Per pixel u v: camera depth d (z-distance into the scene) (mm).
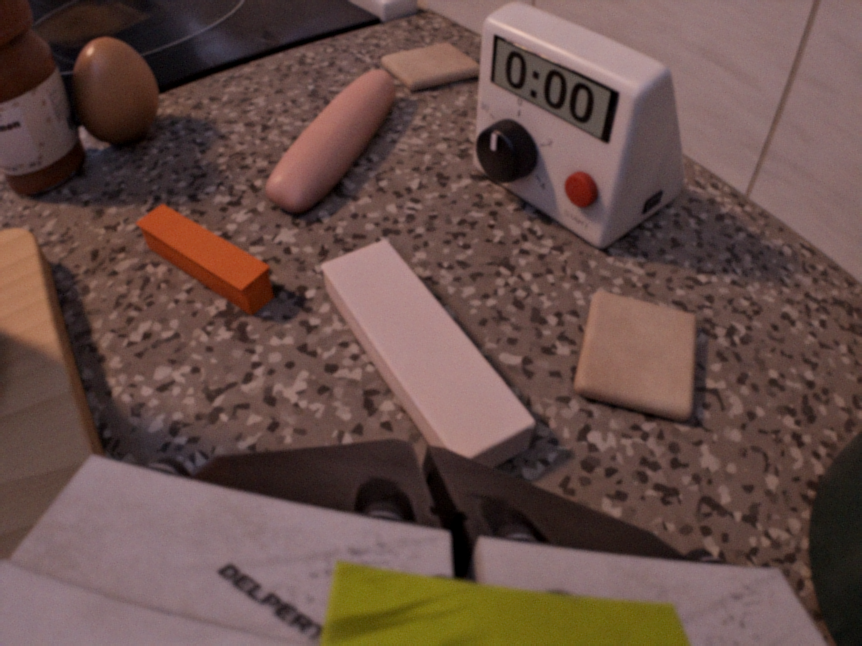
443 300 219
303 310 216
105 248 238
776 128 230
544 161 231
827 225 229
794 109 218
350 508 75
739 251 238
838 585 134
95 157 282
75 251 237
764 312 216
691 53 248
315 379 197
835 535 139
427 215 248
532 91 215
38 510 145
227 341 207
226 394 193
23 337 184
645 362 192
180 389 194
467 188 260
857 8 175
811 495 168
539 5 309
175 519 60
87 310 216
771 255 237
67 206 257
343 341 207
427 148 279
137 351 203
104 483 62
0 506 145
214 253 214
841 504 141
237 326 211
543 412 189
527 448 179
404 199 255
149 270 229
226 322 212
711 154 266
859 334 209
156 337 207
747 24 217
